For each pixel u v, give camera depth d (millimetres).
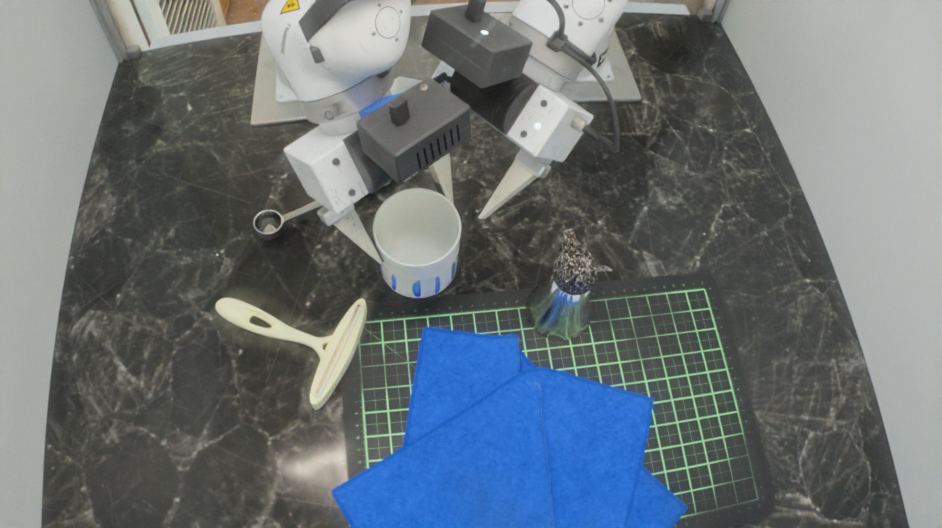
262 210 736
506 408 624
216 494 583
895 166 596
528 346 671
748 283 722
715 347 680
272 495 587
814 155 755
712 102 857
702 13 931
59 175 675
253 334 664
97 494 569
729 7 909
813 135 750
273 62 840
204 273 694
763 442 633
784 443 632
